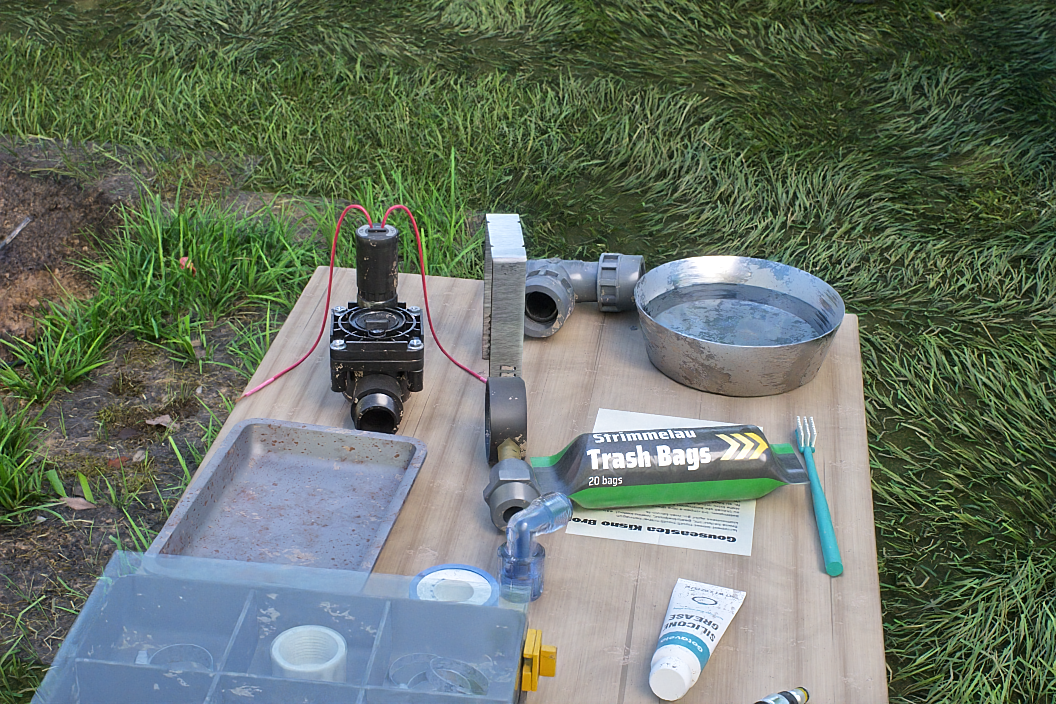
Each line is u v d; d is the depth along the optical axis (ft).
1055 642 5.918
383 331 4.176
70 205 9.266
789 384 4.448
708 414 4.357
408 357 4.180
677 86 11.041
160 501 6.491
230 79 10.875
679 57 11.629
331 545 3.754
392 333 4.209
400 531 3.831
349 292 4.913
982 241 9.012
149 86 10.365
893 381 7.581
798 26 12.046
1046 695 5.658
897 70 11.372
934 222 9.217
